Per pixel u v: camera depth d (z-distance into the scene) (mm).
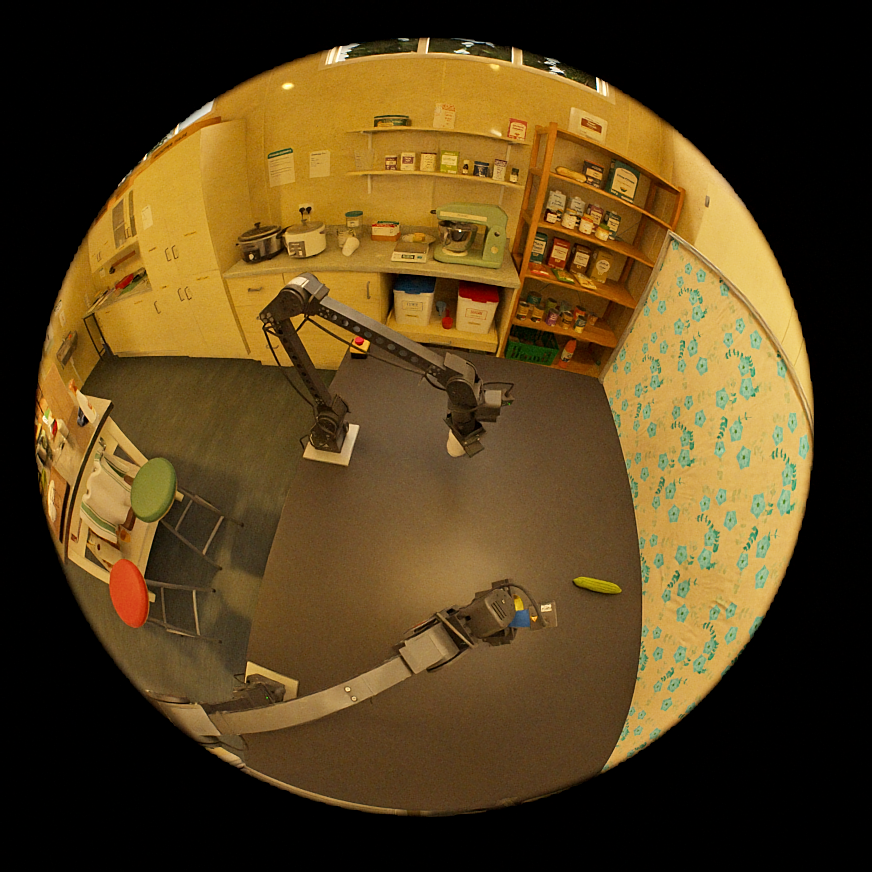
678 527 639
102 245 1049
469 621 375
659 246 1247
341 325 583
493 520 873
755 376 376
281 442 1813
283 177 1397
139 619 548
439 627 360
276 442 1810
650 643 555
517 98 849
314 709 216
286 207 1603
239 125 868
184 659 876
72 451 620
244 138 1027
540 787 257
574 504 911
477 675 594
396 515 867
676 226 1010
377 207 1635
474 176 1259
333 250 1583
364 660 608
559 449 1039
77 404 780
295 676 549
